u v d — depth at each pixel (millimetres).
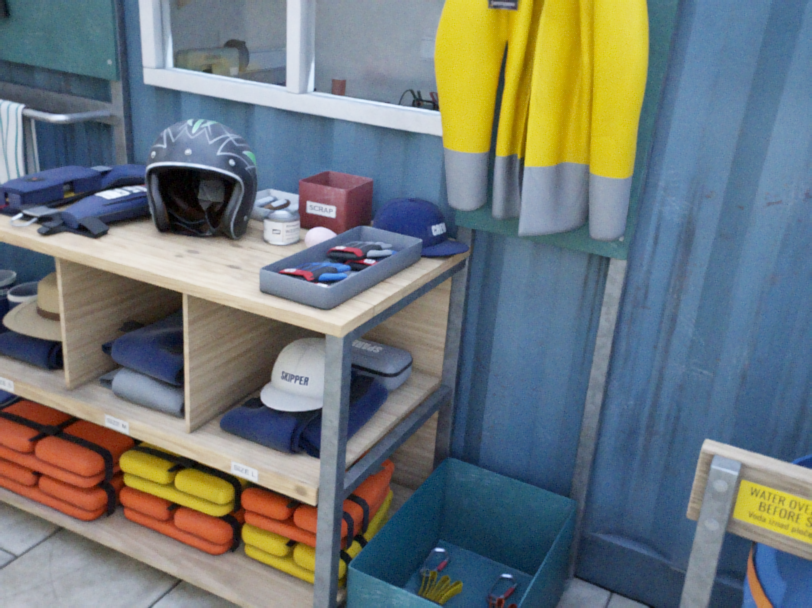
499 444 2262
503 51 1791
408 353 2194
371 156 2202
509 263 2087
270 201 2250
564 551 2088
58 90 2613
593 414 2072
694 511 1397
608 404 2081
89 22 2408
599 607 2175
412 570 2214
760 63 1740
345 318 1609
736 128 1799
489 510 2249
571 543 2154
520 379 2182
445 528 2336
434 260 1966
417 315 2220
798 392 1905
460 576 2228
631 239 1896
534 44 1780
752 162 1783
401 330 2258
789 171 1745
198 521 2083
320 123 2258
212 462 1854
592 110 1685
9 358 2181
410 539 2145
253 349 2047
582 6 1667
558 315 2109
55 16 2458
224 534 2059
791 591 1394
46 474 2224
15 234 1918
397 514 2022
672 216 1896
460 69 1775
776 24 1703
